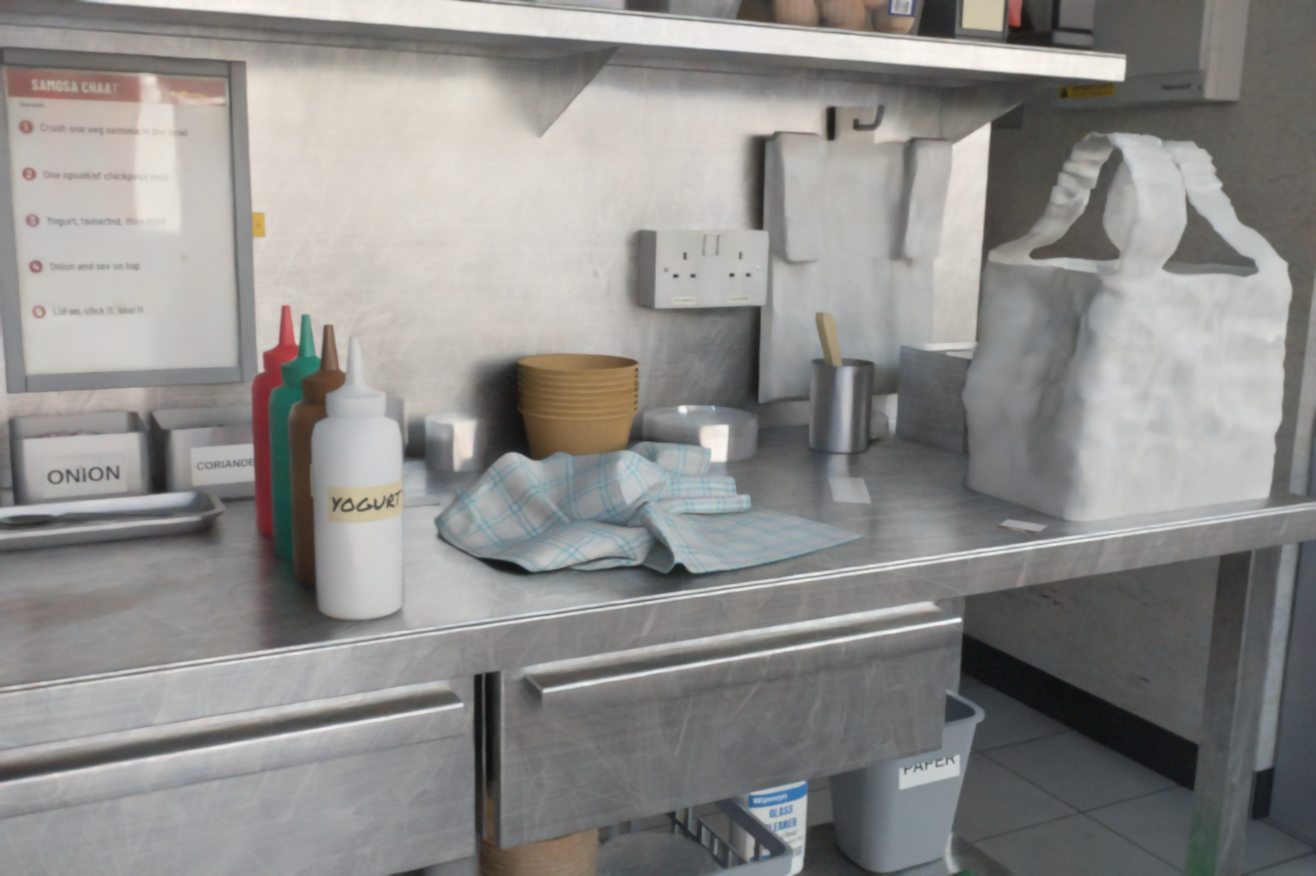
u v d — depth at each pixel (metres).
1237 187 2.449
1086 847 2.398
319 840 0.879
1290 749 2.477
